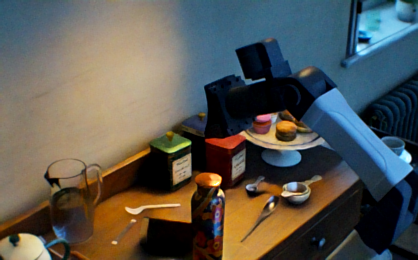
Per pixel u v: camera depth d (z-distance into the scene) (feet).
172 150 5.752
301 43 7.743
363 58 8.924
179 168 5.889
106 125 5.689
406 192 3.215
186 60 6.225
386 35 9.641
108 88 5.553
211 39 6.407
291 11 7.340
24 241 4.336
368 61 9.349
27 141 5.052
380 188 3.307
